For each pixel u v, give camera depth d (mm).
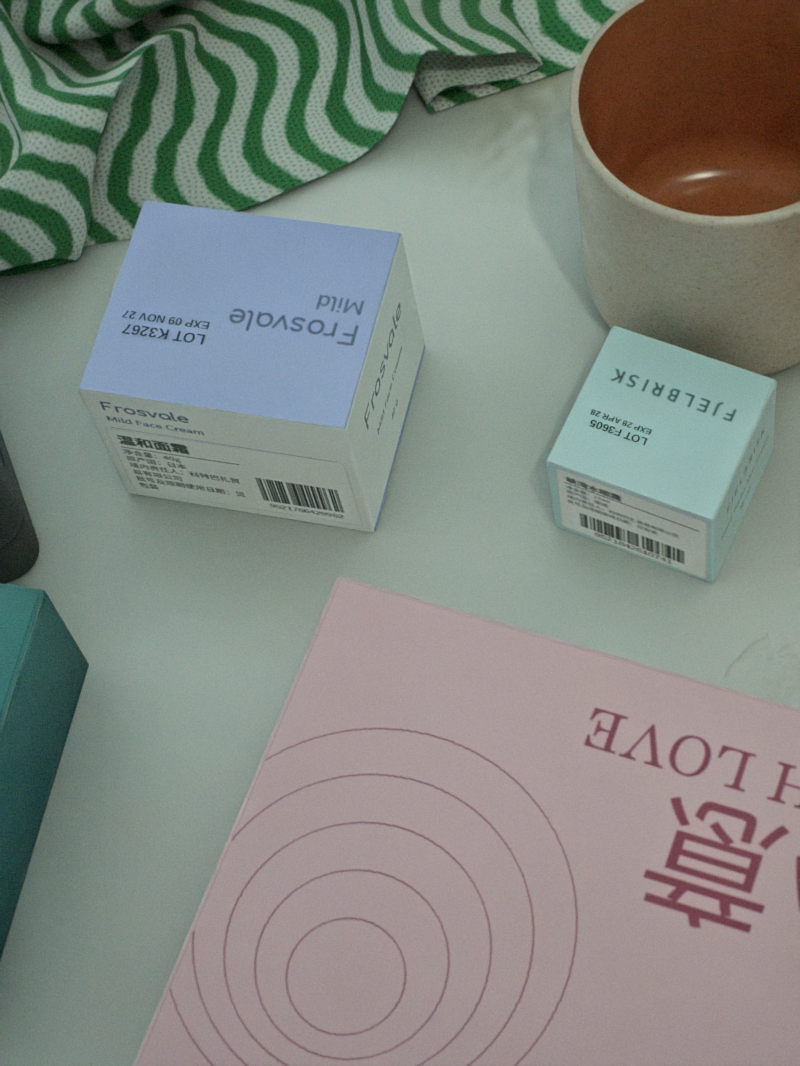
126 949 553
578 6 670
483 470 603
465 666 513
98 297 646
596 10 669
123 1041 542
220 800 568
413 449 609
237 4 689
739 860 483
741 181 634
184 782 572
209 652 588
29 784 559
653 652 572
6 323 647
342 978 482
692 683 503
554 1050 468
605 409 565
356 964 483
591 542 589
